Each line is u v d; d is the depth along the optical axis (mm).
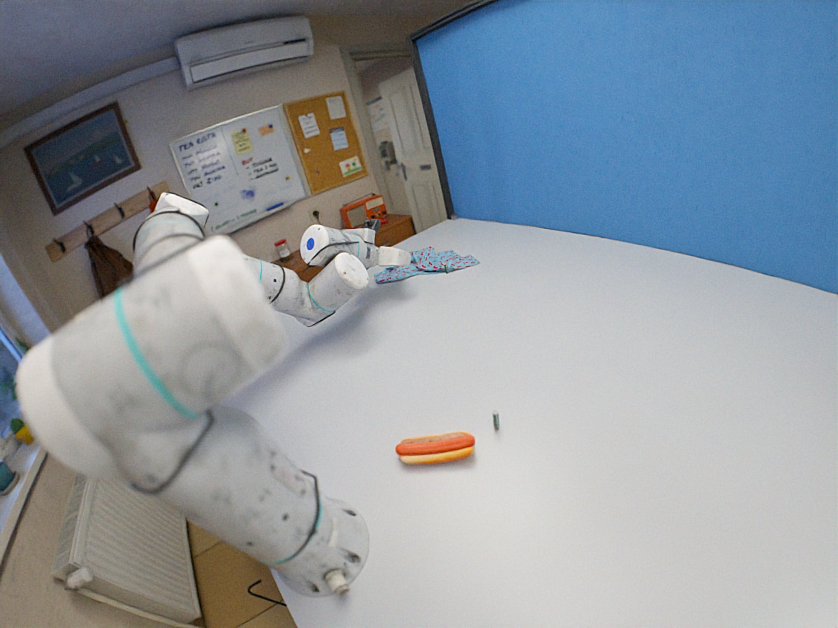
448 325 777
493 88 994
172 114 1229
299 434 573
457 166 1366
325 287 692
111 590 486
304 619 278
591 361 555
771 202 499
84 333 135
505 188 1225
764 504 227
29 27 393
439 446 451
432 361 677
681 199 715
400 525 384
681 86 545
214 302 178
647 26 512
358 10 1532
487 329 725
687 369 458
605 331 612
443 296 904
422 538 361
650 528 279
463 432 461
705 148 585
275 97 1547
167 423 169
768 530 200
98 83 905
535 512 354
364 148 2029
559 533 320
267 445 261
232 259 191
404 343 756
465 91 1091
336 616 280
